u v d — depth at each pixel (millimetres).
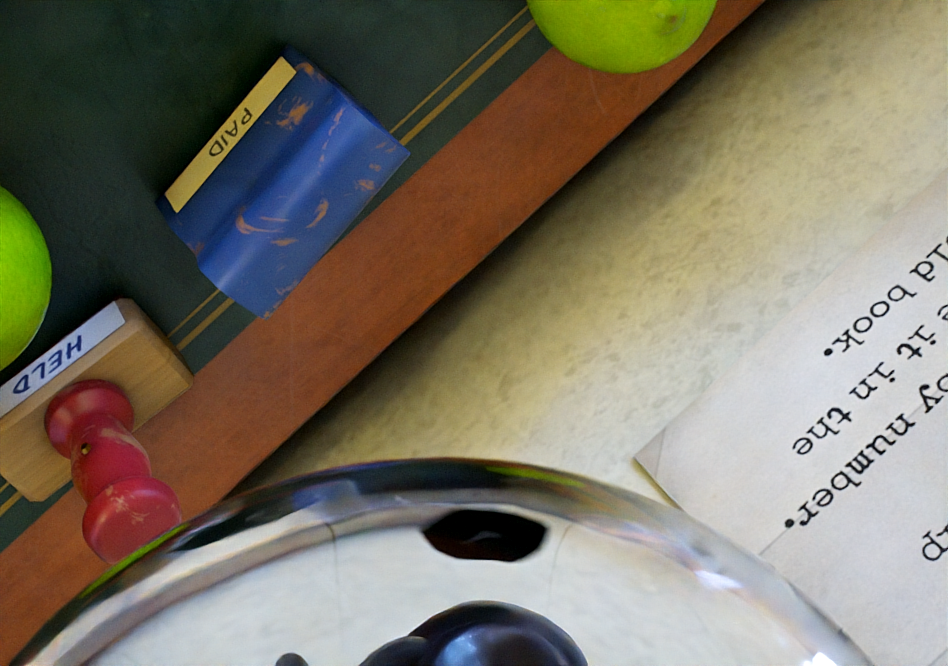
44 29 407
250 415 491
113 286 449
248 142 422
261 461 502
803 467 414
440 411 508
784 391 432
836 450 411
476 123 477
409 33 452
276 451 542
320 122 407
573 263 516
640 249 502
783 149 494
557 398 482
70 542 484
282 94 422
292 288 415
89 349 434
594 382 478
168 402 450
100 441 413
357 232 477
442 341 528
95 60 416
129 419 438
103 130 426
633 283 494
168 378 446
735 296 467
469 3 456
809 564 395
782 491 413
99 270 445
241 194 419
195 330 467
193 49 427
